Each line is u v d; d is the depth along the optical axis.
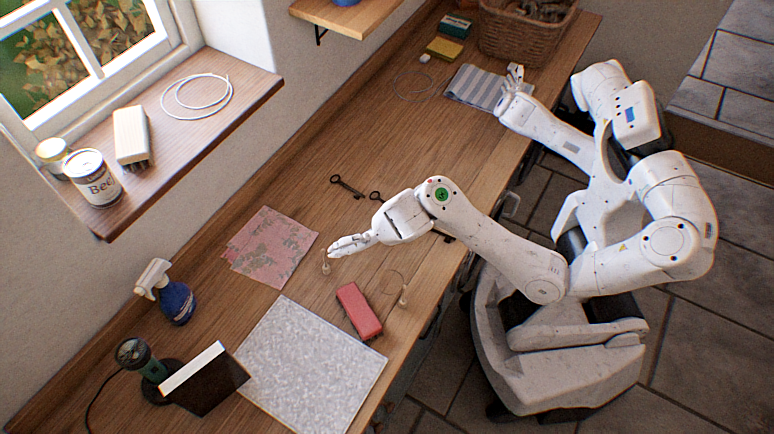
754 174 2.625
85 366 1.103
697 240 0.819
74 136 1.144
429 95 1.692
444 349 2.070
